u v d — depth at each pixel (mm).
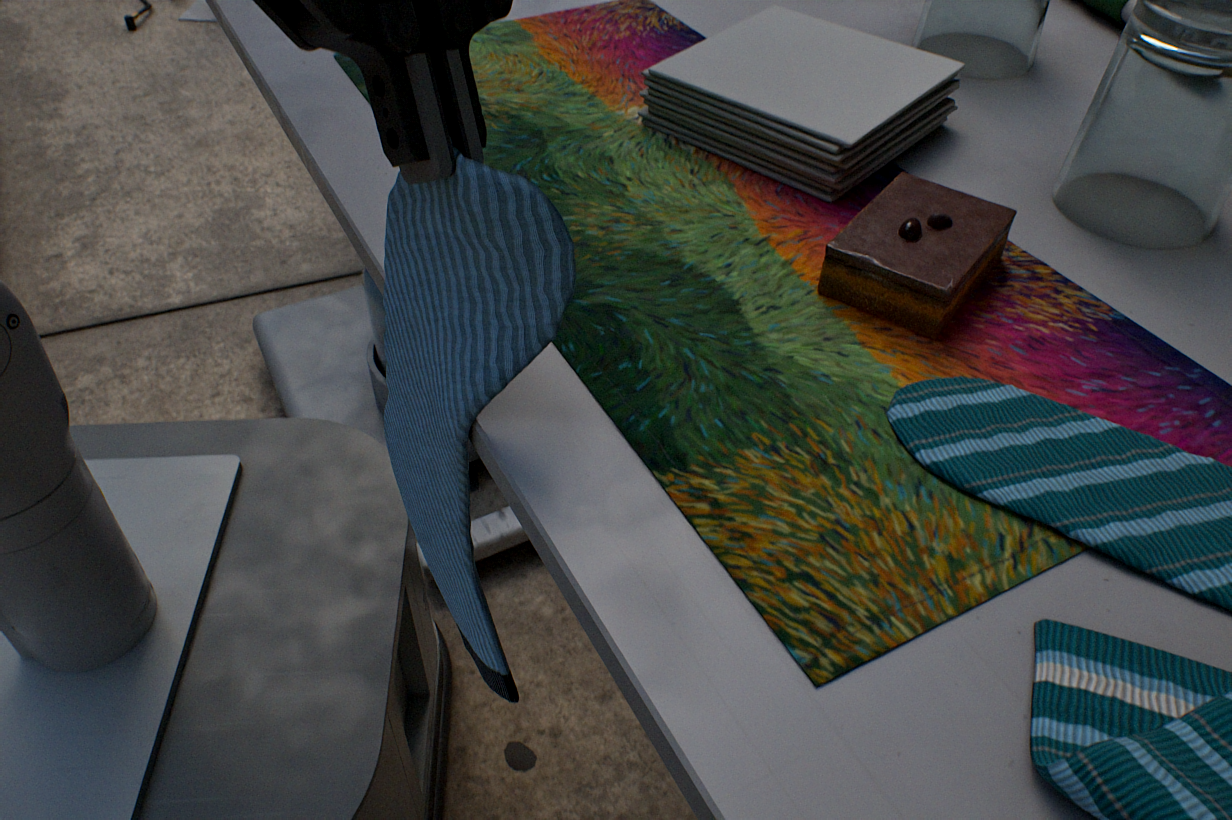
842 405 356
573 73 563
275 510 837
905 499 322
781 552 305
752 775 252
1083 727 259
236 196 1782
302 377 1293
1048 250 434
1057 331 390
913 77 488
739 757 256
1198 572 297
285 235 1688
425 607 930
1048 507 315
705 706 267
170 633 733
